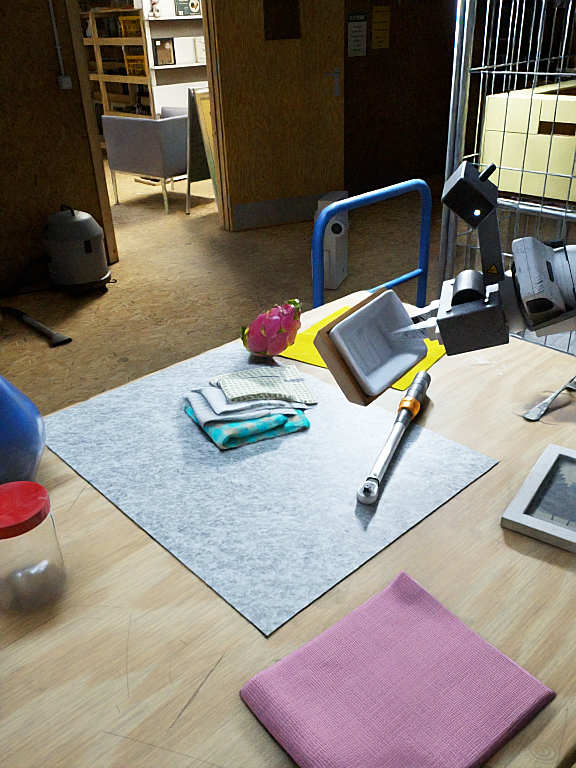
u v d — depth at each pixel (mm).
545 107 1670
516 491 824
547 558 722
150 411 1021
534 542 745
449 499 815
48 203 4086
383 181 6090
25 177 3945
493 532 761
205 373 1124
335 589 694
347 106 5494
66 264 3834
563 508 782
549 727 554
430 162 6461
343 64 4837
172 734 560
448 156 1812
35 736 563
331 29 4702
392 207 5522
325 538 760
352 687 587
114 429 979
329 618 661
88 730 566
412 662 607
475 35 6122
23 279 3845
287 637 643
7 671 621
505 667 599
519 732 551
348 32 5248
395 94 5831
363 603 672
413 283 3967
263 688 580
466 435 936
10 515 642
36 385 3007
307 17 4606
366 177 5921
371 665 606
